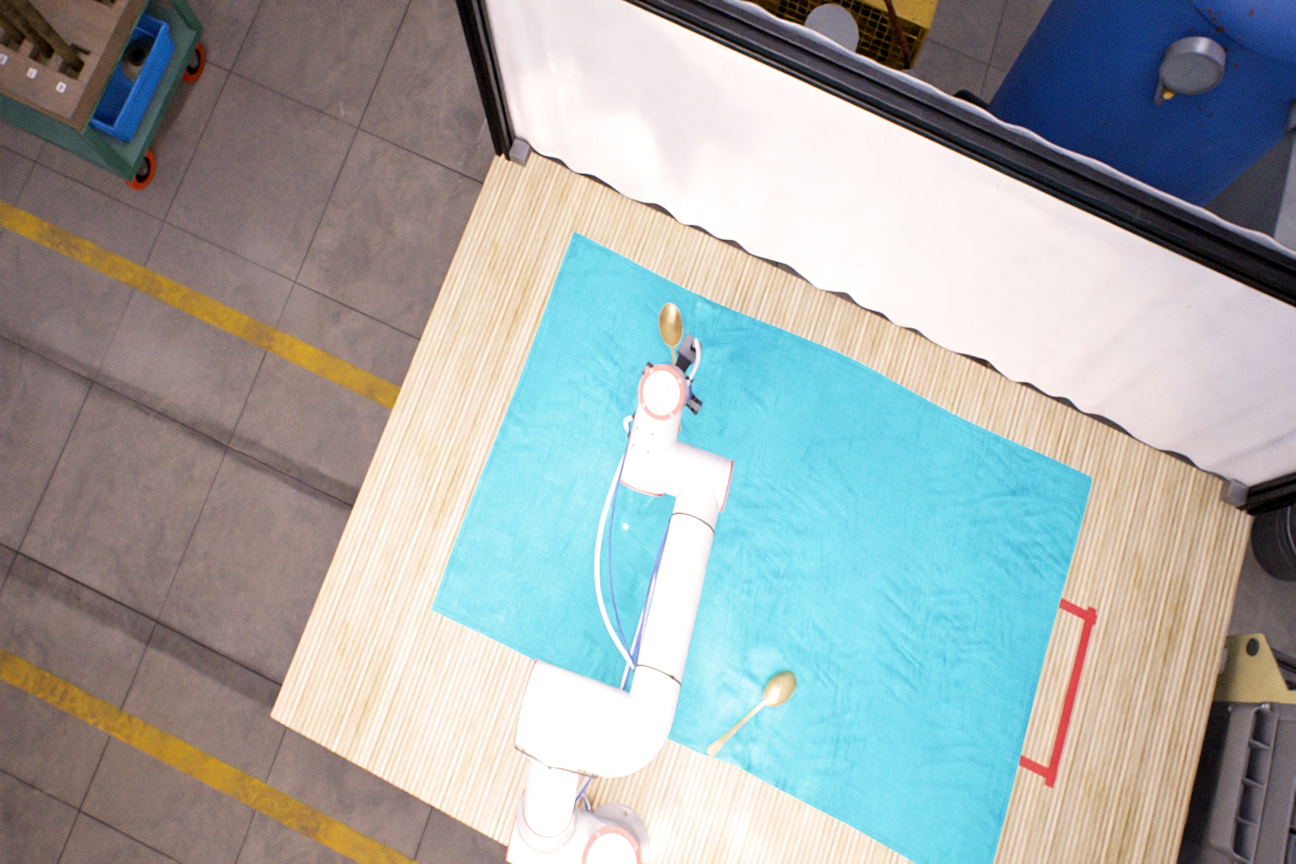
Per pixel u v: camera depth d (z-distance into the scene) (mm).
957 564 2060
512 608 2041
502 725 1997
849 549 2065
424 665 2019
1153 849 1952
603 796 1970
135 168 2975
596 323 2160
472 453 2105
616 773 1452
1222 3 1606
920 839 1954
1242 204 2498
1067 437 2113
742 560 2056
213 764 2805
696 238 2200
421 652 2024
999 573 2056
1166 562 2062
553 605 2042
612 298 2171
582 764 1452
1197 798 2087
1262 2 1568
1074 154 1418
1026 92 2207
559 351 2147
